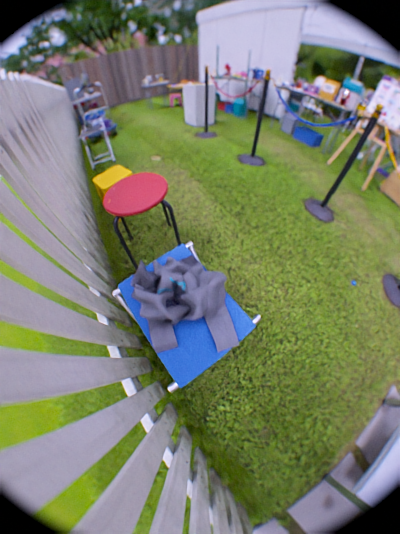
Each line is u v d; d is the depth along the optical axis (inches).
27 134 14.52
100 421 8.50
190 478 12.57
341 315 31.35
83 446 5.85
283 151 70.61
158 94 168.38
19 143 12.63
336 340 29.09
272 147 72.06
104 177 40.40
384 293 33.22
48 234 14.75
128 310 19.21
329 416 21.88
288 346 28.90
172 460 12.76
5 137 9.38
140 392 17.15
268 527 11.40
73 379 8.90
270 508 13.86
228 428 22.92
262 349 29.92
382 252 39.33
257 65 77.18
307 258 38.72
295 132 79.19
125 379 17.03
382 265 37.58
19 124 12.82
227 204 48.36
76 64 94.01
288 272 37.12
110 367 14.64
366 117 39.56
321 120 123.70
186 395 25.78
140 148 72.45
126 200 25.33
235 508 12.10
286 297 33.74
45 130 22.55
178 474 10.78
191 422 23.34
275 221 45.79
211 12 60.75
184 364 14.18
